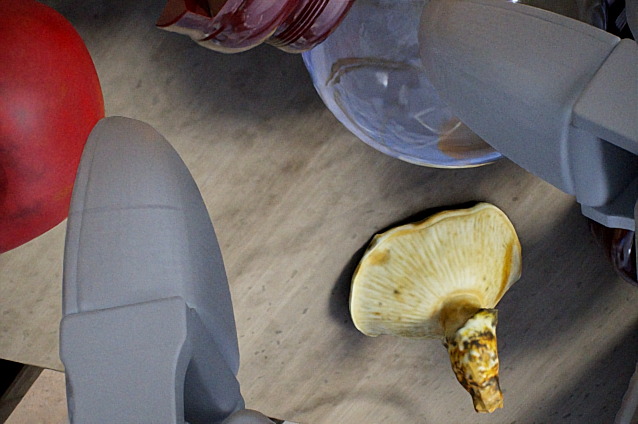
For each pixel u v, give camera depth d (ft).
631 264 1.644
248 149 1.439
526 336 1.810
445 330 1.576
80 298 0.518
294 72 1.391
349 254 1.596
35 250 1.437
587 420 1.992
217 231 1.503
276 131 1.435
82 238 0.533
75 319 0.510
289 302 1.617
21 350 1.527
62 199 1.125
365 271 1.594
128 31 1.294
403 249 1.581
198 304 0.521
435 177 1.557
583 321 1.829
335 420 1.798
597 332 1.856
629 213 0.679
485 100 0.666
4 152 1.077
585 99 0.627
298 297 1.617
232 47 1.118
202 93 1.371
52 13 1.136
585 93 0.629
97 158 0.557
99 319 0.508
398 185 1.546
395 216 1.578
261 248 1.543
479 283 1.586
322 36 1.129
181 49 1.327
